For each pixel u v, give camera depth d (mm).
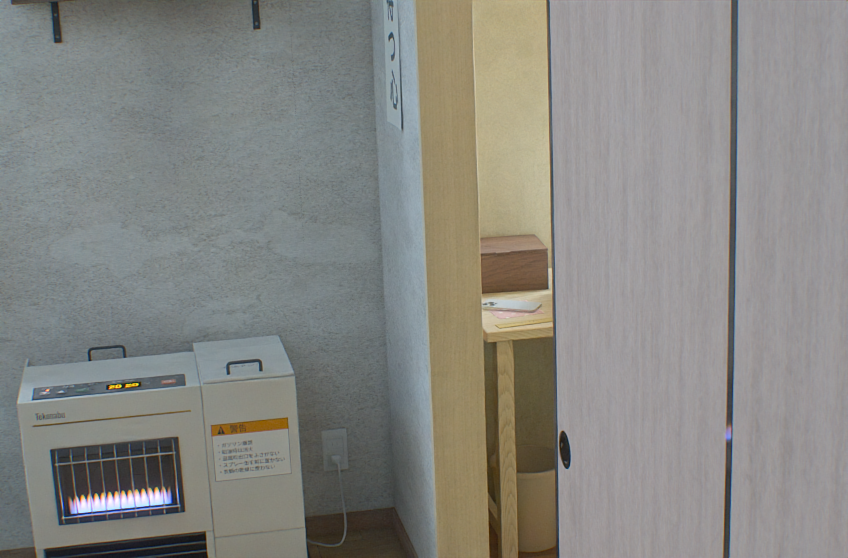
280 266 3925
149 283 3866
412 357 3651
